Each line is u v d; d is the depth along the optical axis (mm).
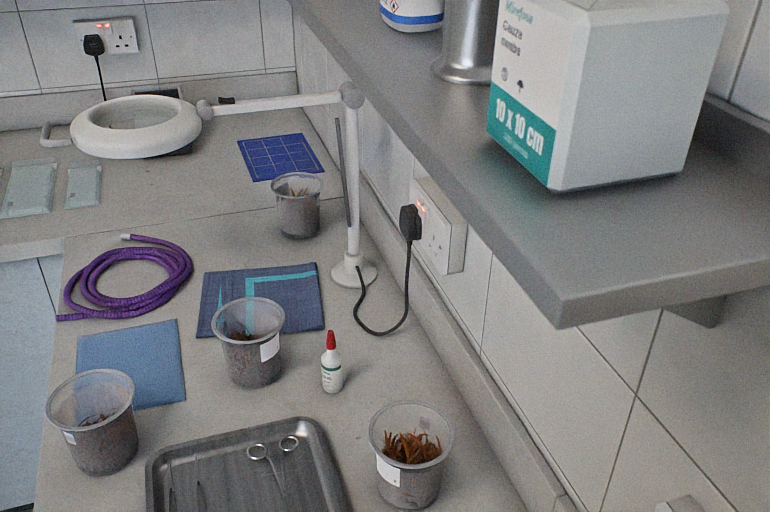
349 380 1070
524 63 420
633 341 627
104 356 1107
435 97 557
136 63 1859
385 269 1322
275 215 1487
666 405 597
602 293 342
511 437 886
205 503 882
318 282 1271
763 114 449
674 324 568
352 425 994
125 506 879
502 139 465
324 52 1620
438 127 507
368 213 1401
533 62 410
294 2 848
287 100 1068
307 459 942
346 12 770
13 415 1632
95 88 1861
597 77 379
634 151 417
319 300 1225
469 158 464
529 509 870
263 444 953
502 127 462
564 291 340
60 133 1828
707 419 550
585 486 759
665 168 433
